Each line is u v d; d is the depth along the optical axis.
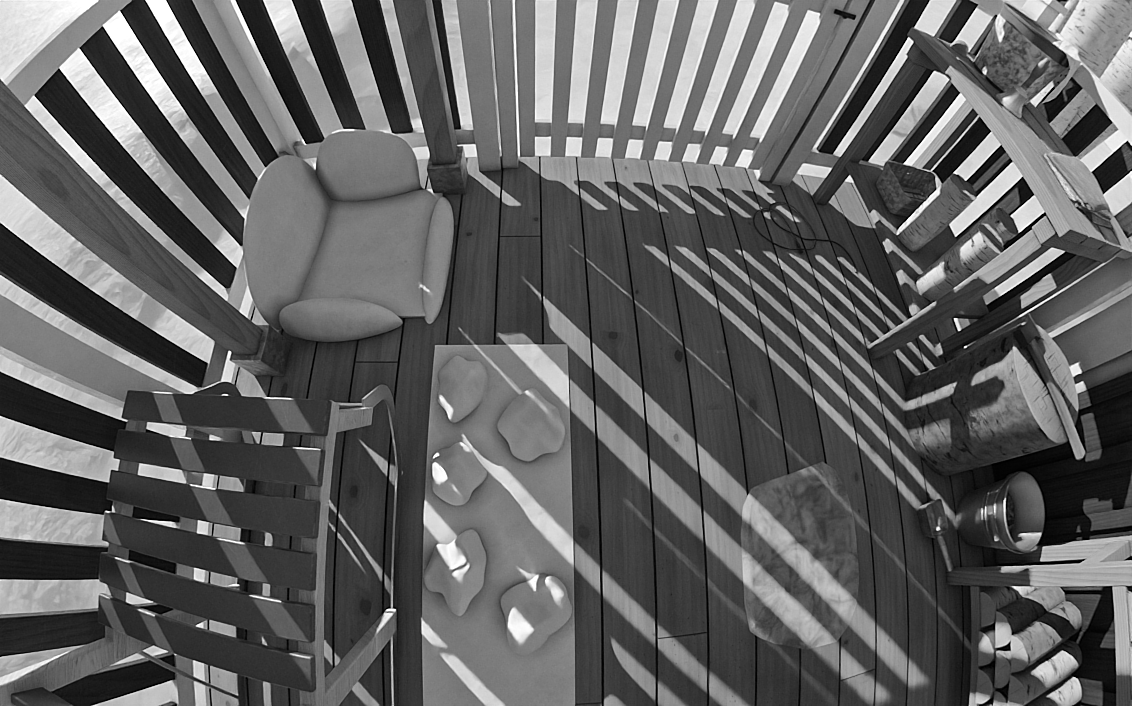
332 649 0.776
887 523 0.880
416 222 1.222
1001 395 0.670
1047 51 0.434
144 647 0.471
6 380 0.362
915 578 0.813
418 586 0.847
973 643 0.637
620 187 1.297
